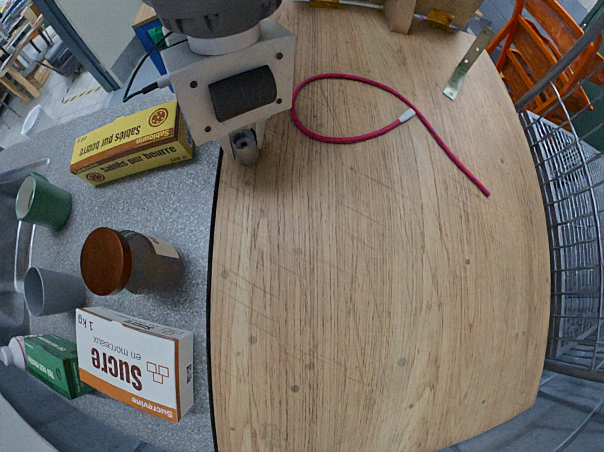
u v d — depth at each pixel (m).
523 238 0.305
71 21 0.683
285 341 0.278
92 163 0.261
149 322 0.274
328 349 0.276
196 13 0.103
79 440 0.161
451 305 0.285
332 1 0.418
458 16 0.377
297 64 0.367
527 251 0.300
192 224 0.308
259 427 0.251
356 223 0.309
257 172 0.323
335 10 0.410
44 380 0.177
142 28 0.478
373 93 0.354
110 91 1.455
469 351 0.270
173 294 0.288
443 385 0.260
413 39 0.394
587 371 0.160
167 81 0.162
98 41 0.991
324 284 0.293
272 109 0.235
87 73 1.549
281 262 0.299
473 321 0.279
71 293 0.248
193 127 0.199
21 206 0.230
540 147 0.372
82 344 0.215
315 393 0.263
